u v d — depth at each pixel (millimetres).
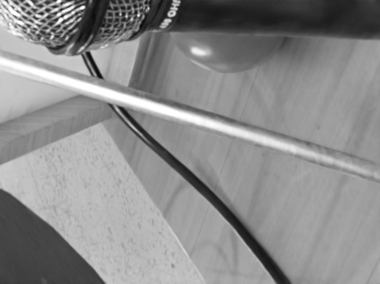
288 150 296
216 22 272
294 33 294
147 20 253
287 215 400
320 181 378
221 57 374
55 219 2873
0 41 419
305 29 293
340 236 366
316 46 381
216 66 382
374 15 303
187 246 483
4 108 450
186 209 485
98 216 2551
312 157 296
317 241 380
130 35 257
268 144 296
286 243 400
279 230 405
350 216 360
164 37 509
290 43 398
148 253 2259
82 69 502
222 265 450
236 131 295
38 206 3025
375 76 346
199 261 471
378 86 345
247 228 430
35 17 238
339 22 297
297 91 394
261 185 419
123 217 2396
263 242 417
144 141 463
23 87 457
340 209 366
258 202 421
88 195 2618
